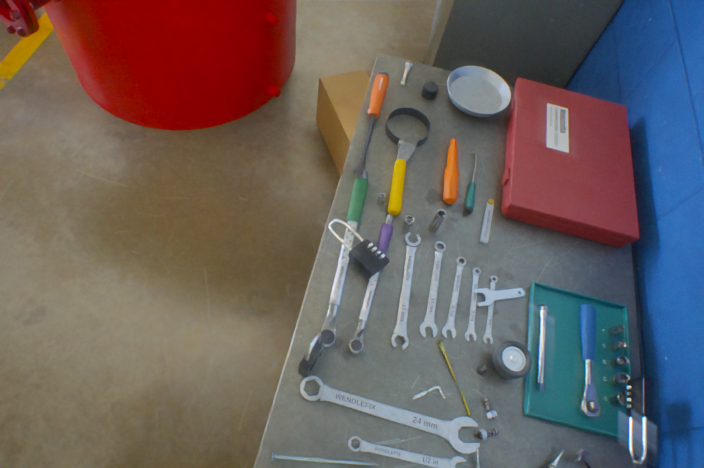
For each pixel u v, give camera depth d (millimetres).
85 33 1598
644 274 910
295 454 687
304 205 1879
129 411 1447
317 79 2223
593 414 743
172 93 1804
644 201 972
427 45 2429
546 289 860
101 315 1580
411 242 881
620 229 887
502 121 1059
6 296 1573
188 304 1633
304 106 2132
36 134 1902
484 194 954
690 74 922
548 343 810
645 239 935
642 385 710
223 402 1492
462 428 730
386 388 747
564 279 879
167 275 1675
